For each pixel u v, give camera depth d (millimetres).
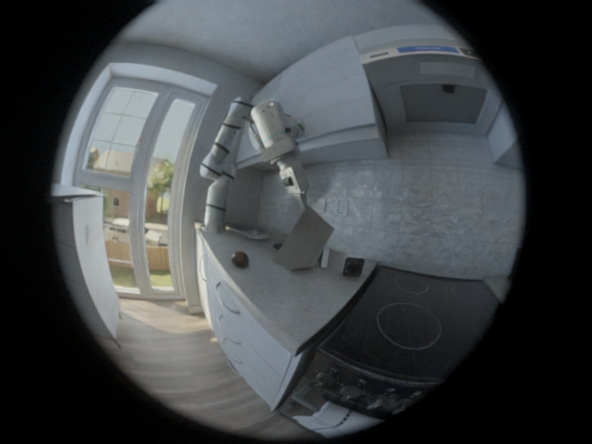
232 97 1011
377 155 577
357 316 221
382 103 382
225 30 461
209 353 484
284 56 806
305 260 444
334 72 476
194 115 989
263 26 480
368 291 325
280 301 261
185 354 376
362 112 386
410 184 485
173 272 934
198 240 809
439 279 285
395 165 543
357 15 265
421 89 226
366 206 640
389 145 565
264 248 628
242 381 331
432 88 190
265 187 1293
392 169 555
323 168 858
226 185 775
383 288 330
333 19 363
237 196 1171
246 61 857
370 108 364
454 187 315
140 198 736
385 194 574
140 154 687
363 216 646
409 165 490
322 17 365
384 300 265
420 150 444
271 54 786
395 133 536
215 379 281
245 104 630
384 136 490
